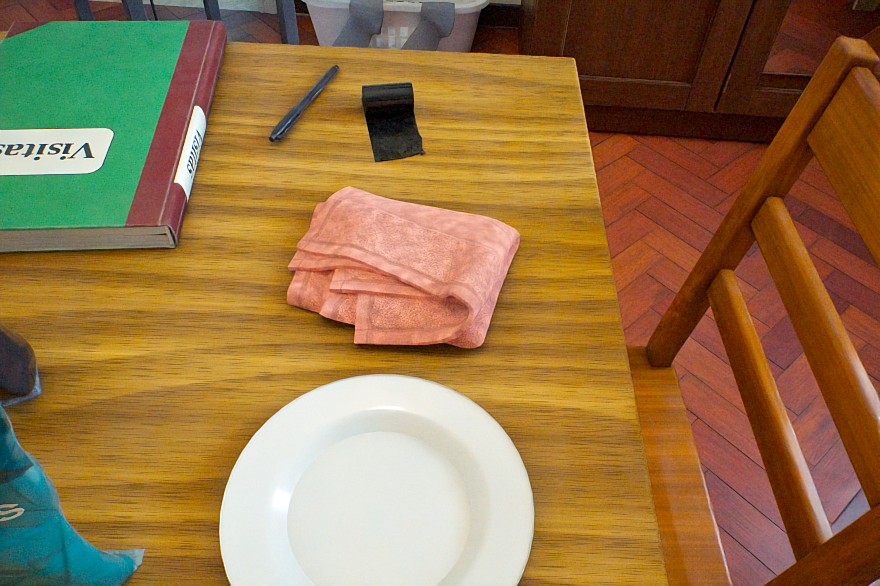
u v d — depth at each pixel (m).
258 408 0.498
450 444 0.472
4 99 0.683
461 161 0.690
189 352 0.528
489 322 0.538
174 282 0.573
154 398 0.500
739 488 1.282
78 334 0.535
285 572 0.411
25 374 0.477
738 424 1.371
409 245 0.567
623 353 0.541
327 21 1.968
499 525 0.431
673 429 0.830
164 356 0.524
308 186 0.657
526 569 0.430
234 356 0.527
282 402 0.502
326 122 0.724
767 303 1.583
